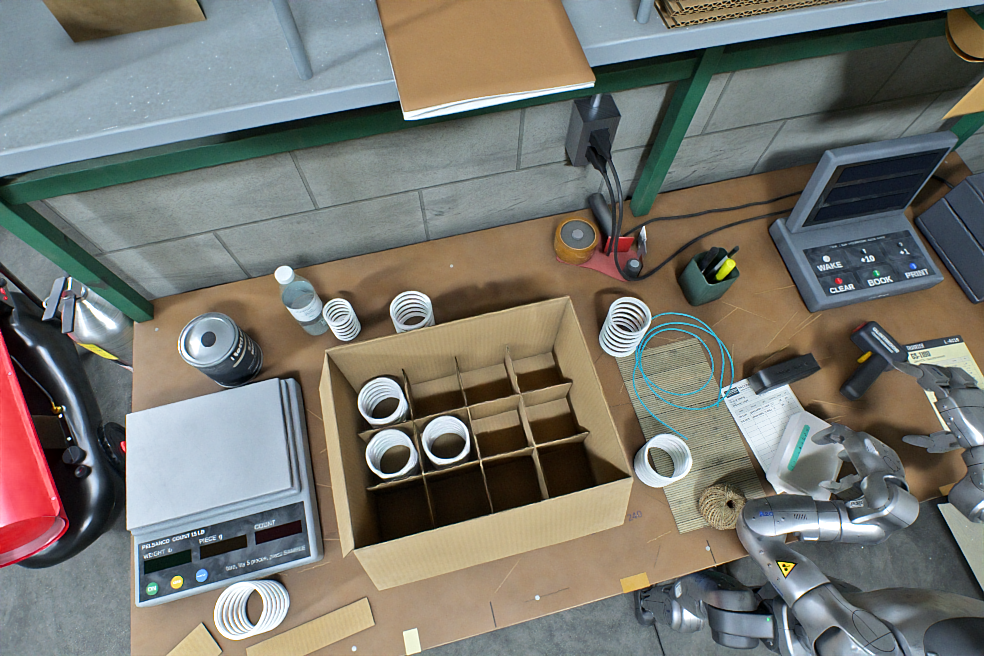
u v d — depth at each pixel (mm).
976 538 1617
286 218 1042
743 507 824
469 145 987
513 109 934
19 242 2199
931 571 1709
